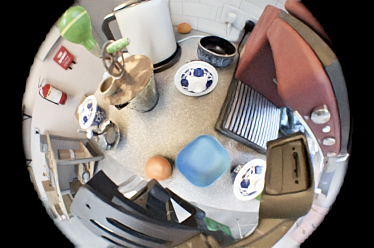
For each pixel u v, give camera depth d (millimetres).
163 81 258
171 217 80
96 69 822
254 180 138
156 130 234
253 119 193
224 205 198
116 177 1013
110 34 134
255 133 202
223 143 230
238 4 116
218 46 254
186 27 267
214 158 218
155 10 93
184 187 210
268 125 191
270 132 188
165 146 227
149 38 152
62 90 407
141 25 113
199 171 212
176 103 246
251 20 152
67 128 627
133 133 231
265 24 66
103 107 244
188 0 161
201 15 227
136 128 234
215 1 139
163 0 78
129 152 222
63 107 496
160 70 254
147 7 78
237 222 885
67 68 346
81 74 616
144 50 180
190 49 284
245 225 852
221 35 295
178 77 199
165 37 173
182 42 292
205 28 290
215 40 231
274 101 200
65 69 323
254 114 196
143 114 240
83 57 508
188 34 305
